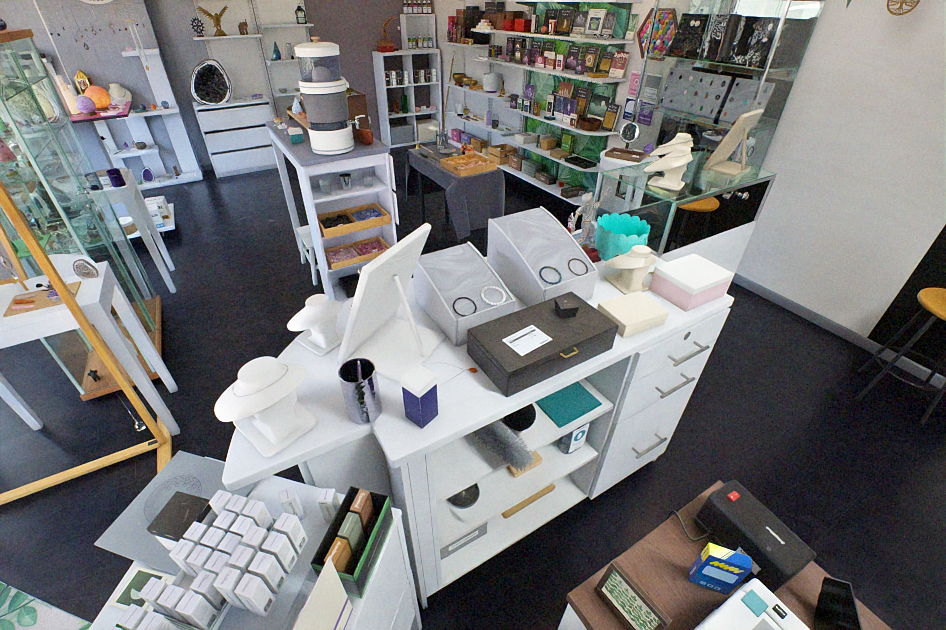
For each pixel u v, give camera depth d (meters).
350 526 0.786
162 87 4.442
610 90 3.577
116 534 0.875
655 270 1.373
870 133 2.214
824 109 2.358
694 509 0.988
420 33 5.632
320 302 1.101
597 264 1.553
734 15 2.189
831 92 2.305
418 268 1.248
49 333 1.529
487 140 5.367
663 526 0.956
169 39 4.404
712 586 0.842
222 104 4.643
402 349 1.157
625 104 3.480
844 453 1.936
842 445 1.972
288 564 0.747
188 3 4.331
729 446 1.976
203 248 3.556
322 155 2.267
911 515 1.687
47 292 1.593
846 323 2.584
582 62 3.497
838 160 2.375
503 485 1.421
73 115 3.081
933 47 1.907
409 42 5.497
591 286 1.342
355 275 2.949
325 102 2.116
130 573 0.822
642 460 1.754
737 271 3.102
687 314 1.307
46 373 2.348
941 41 1.878
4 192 1.233
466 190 2.996
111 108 3.114
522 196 4.491
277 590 0.722
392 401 1.023
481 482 1.430
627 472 1.734
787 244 2.750
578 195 4.096
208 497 0.948
